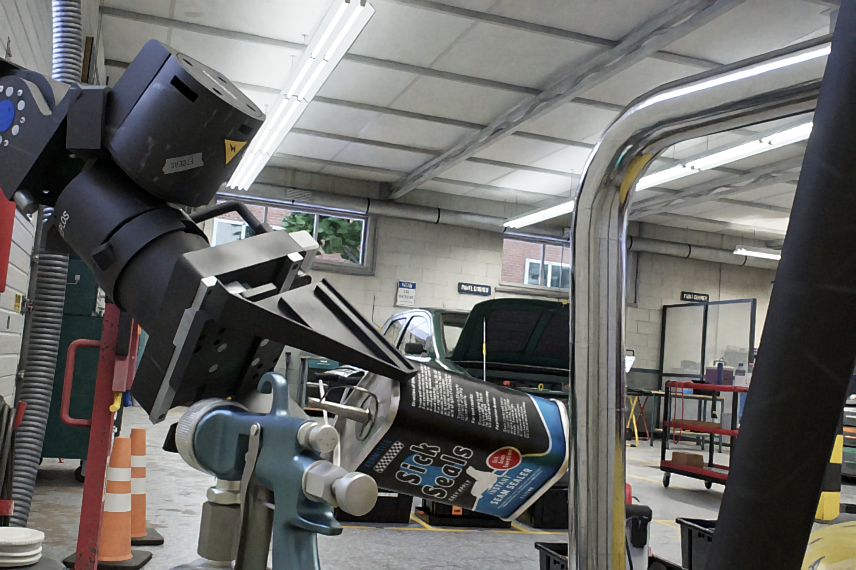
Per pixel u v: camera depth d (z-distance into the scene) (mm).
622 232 339
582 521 332
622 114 324
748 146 8515
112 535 3271
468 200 14608
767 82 270
